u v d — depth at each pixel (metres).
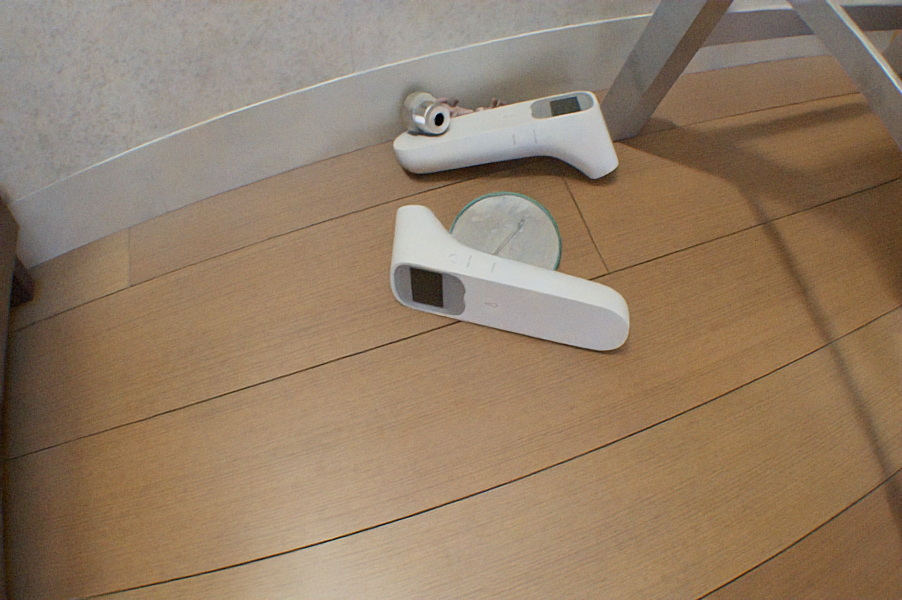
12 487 0.322
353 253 0.400
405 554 0.312
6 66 0.285
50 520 0.314
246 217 0.417
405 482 0.331
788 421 0.339
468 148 0.400
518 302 0.349
